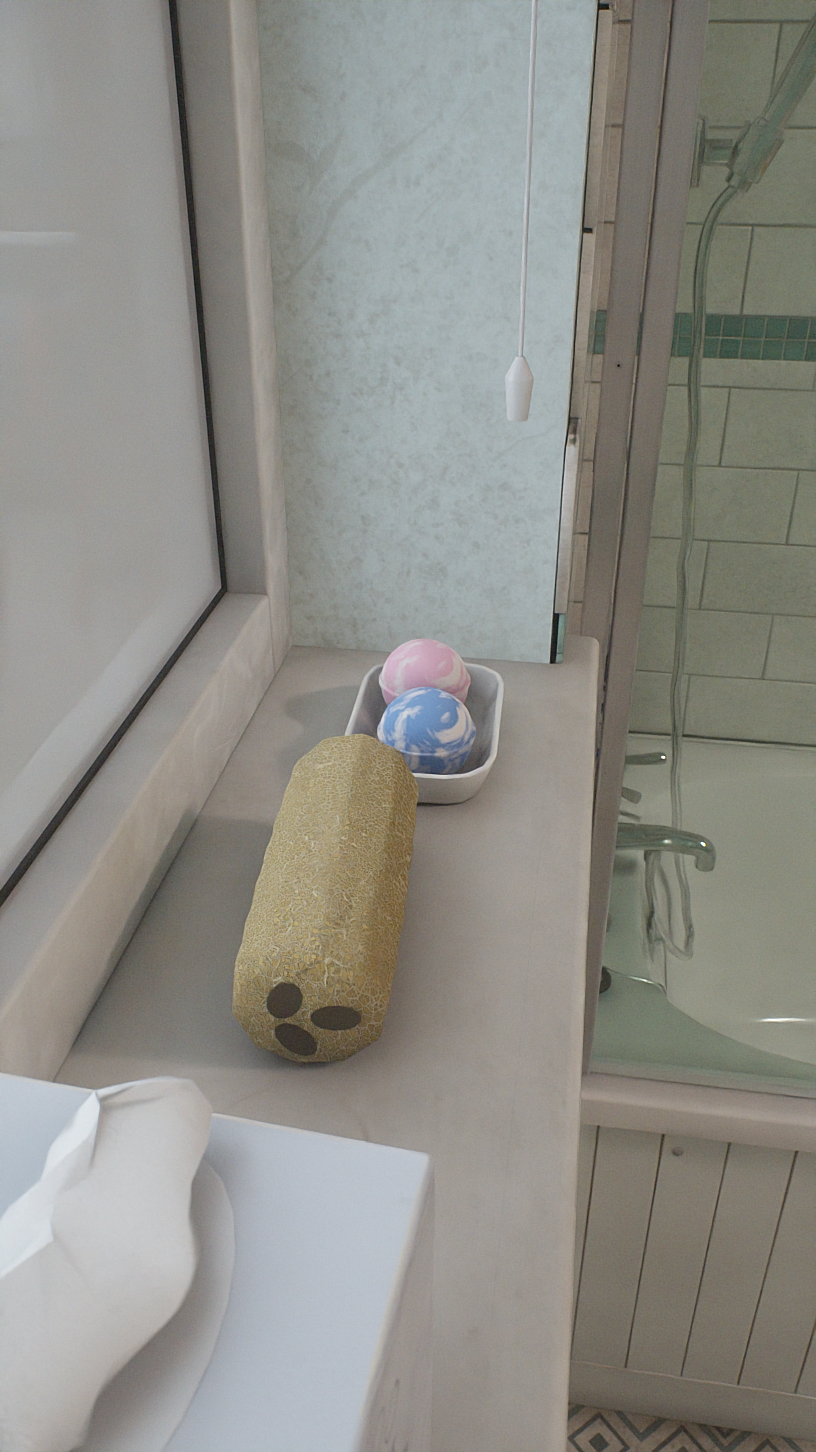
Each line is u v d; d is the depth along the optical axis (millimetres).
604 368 815
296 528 694
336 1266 231
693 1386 1381
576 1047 443
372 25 555
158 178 526
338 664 711
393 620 714
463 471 660
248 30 547
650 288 786
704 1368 1363
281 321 633
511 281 604
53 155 426
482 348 623
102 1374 200
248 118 558
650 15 705
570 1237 374
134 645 543
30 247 415
